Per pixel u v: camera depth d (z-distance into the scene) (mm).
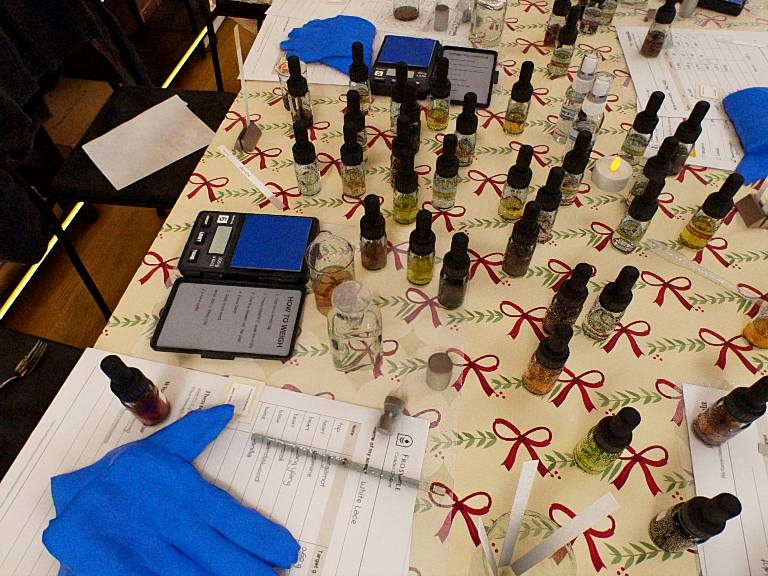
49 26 994
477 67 688
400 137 507
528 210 428
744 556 352
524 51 719
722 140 604
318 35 715
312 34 721
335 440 399
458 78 674
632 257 506
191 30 1991
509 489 380
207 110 1120
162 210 1536
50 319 1346
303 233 501
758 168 570
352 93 519
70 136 1453
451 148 483
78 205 1456
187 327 456
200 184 568
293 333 452
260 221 511
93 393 422
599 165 559
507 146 603
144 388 370
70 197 1002
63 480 369
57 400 419
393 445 397
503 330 459
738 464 388
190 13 1910
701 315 467
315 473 385
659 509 372
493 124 626
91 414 412
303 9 783
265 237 498
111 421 409
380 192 560
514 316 467
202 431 387
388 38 705
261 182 568
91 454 394
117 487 350
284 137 614
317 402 417
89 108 1527
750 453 393
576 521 280
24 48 960
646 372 435
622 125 625
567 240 519
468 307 473
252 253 487
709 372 435
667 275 494
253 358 439
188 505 362
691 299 478
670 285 487
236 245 493
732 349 447
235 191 561
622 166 558
